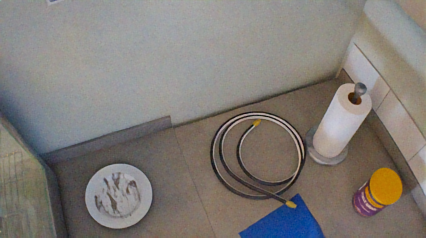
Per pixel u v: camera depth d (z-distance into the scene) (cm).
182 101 89.5
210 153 89.5
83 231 76.6
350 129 74.8
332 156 87.4
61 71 64.1
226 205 81.8
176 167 88.1
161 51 71.3
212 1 64.6
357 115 69.6
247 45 80.1
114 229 77.4
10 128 59.8
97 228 77.3
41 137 78.5
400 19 70.4
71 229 76.6
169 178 86.2
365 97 72.5
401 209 78.5
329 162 87.2
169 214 80.3
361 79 95.0
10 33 50.7
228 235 77.1
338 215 79.1
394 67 79.0
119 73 71.8
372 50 86.3
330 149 84.3
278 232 77.1
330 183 84.7
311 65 98.5
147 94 81.5
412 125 76.6
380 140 92.4
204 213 80.5
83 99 73.8
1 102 62.8
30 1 47.7
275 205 81.5
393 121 84.7
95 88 72.5
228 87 92.0
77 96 72.2
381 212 78.6
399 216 77.3
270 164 88.5
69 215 78.9
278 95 106.1
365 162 88.1
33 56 57.6
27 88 63.4
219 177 85.2
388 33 77.0
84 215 79.2
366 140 92.5
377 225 76.4
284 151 90.8
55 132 79.2
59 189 83.2
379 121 90.7
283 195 83.1
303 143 90.9
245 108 99.4
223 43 76.5
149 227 78.1
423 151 73.8
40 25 52.8
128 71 72.4
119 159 89.2
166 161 89.1
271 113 98.4
